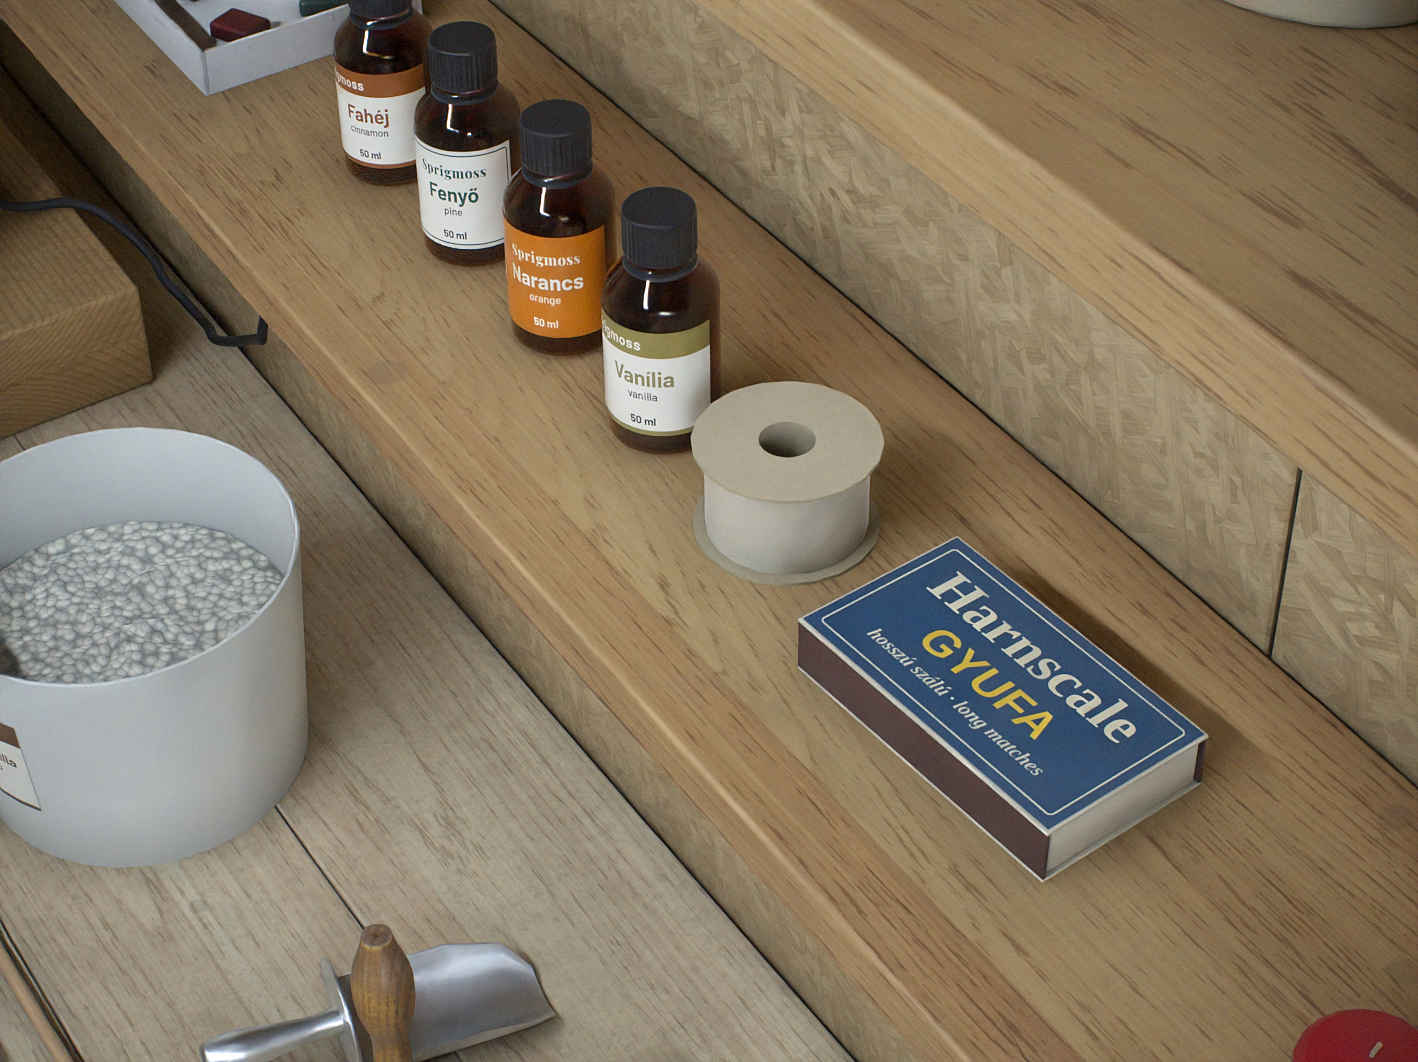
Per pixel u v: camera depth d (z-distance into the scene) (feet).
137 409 5.151
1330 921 2.392
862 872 2.449
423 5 3.678
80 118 5.763
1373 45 1.639
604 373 2.897
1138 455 2.747
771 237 3.229
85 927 4.141
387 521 4.912
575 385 3.010
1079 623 2.701
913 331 3.047
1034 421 2.896
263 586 4.364
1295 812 2.496
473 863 4.244
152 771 4.094
